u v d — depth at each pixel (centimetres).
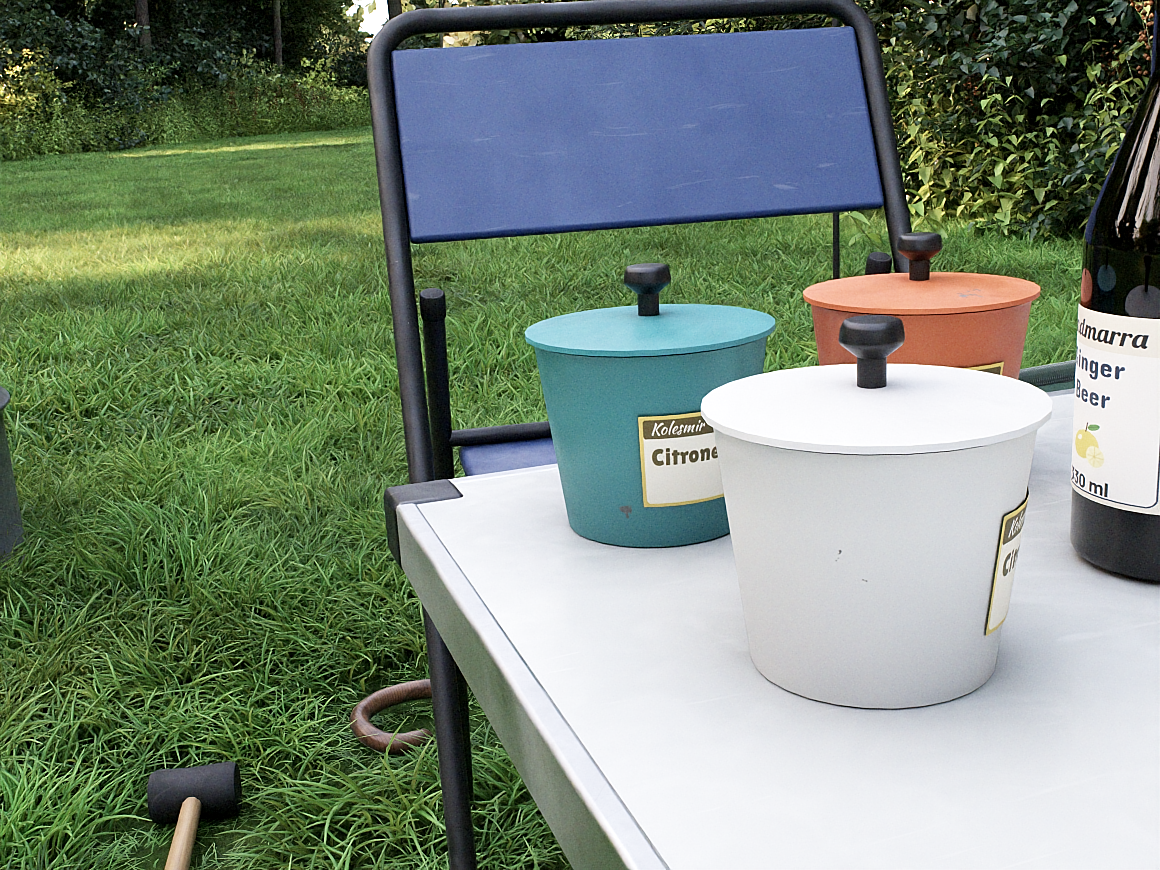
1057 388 119.7
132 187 1221.2
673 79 107.8
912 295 49.2
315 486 234.6
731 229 613.7
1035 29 498.0
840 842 27.8
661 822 29.0
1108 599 39.5
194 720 150.6
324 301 437.5
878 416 32.2
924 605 32.3
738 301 425.1
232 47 3267.2
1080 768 30.2
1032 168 547.4
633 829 28.7
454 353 363.0
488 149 104.5
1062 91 565.9
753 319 46.9
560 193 104.6
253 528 226.6
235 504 236.8
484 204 103.6
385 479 245.7
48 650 172.5
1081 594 40.0
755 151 107.6
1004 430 31.1
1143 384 38.8
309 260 583.3
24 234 802.6
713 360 43.9
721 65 108.6
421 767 140.4
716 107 107.9
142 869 130.6
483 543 47.7
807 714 33.5
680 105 107.5
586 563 45.1
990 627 33.6
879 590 32.2
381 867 122.8
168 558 202.9
